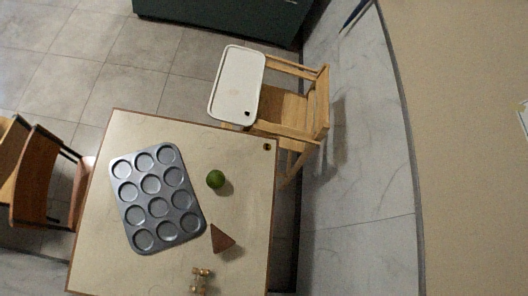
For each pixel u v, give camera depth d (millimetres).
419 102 822
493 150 526
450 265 579
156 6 1860
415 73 856
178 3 1835
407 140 849
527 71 455
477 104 588
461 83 648
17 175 707
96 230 772
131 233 793
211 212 912
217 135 1027
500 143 510
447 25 712
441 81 728
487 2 564
